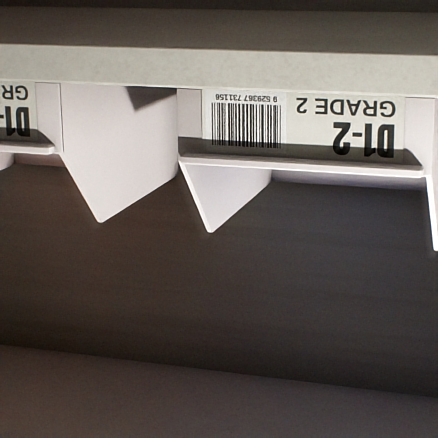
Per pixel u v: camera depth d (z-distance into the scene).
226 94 0.589
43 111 0.630
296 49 0.550
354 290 0.808
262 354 0.846
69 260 0.879
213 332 0.854
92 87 0.665
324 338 0.826
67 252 0.877
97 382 0.841
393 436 0.749
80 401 0.809
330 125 0.576
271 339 0.840
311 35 0.610
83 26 0.675
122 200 0.722
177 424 0.770
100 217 0.690
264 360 0.847
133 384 0.837
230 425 0.768
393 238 0.788
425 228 0.779
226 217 0.694
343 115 0.572
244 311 0.841
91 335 0.891
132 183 0.736
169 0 0.795
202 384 0.835
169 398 0.812
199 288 0.848
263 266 0.826
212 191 0.663
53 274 0.887
